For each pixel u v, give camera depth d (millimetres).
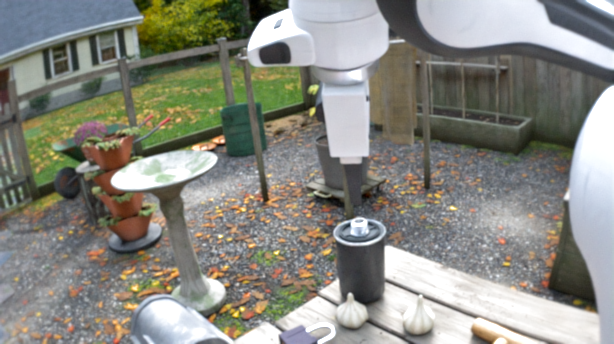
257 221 2827
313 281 2063
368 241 578
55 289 2114
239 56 2752
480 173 3157
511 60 3688
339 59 337
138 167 1860
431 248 2220
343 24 312
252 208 3039
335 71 360
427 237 2334
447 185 3011
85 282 2190
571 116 3316
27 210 3498
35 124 10520
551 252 1926
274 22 372
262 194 3109
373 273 594
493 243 2153
